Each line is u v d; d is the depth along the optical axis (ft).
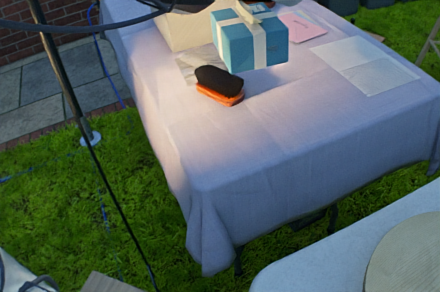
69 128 6.294
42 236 4.743
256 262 4.291
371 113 2.380
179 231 4.650
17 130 6.589
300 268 1.659
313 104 2.494
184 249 4.523
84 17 8.805
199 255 2.429
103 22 4.834
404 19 8.380
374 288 1.315
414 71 2.698
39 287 1.021
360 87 2.591
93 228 4.847
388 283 1.357
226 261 2.347
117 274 4.326
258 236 2.500
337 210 4.128
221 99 2.545
